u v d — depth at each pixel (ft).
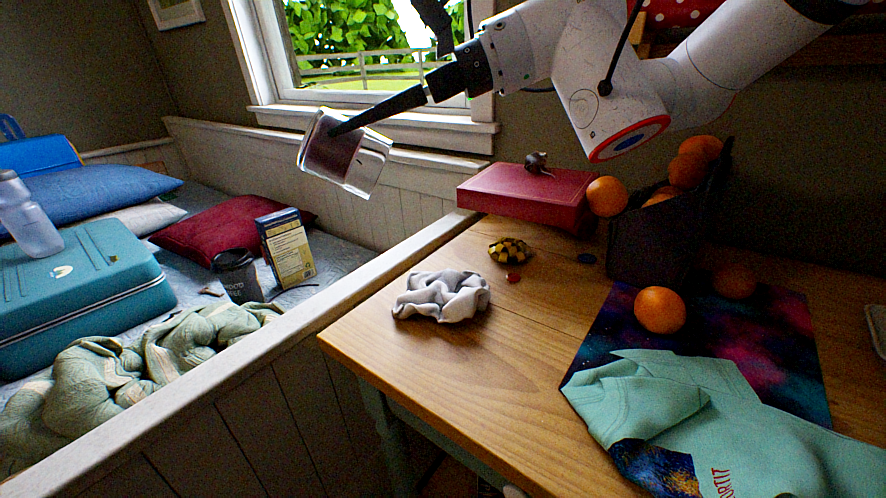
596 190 1.633
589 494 0.953
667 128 1.216
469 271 1.791
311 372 1.812
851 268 1.773
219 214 3.861
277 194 4.767
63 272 2.675
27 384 1.961
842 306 1.535
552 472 1.007
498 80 1.232
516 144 2.592
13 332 2.329
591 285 1.766
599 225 2.334
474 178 2.001
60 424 1.632
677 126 1.235
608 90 1.039
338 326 1.602
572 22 1.116
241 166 5.083
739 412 1.101
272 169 4.546
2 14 4.563
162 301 2.942
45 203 3.613
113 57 5.472
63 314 2.492
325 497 2.175
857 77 1.502
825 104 1.590
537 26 1.131
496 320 1.579
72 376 1.705
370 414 1.842
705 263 1.880
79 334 2.590
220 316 2.279
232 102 4.938
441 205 2.982
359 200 3.672
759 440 0.994
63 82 5.130
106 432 1.196
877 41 1.404
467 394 1.249
